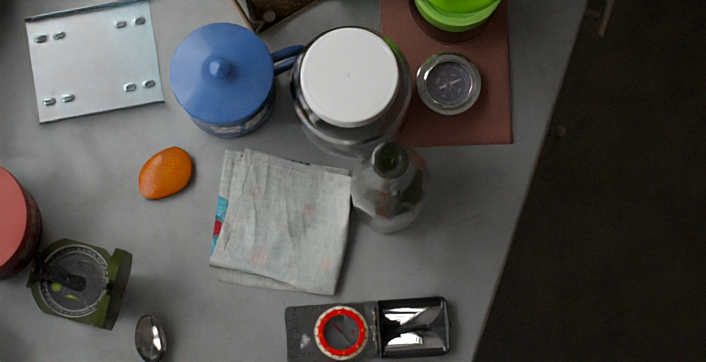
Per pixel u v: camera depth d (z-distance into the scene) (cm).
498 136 145.0
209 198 144.1
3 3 147.0
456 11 134.4
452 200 144.3
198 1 147.1
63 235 143.5
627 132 231.8
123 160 144.6
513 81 146.1
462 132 145.0
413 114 145.3
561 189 230.4
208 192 144.2
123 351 141.8
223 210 143.7
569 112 232.2
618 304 227.7
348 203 142.3
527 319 227.2
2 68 146.0
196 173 144.5
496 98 145.6
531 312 227.4
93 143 144.9
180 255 143.3
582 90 232.8
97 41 146.4
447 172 144.7
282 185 143.9
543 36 146.8
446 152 145.0
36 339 141.9
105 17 146.7
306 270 142.5
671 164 231.1
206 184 144.3
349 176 144.5
